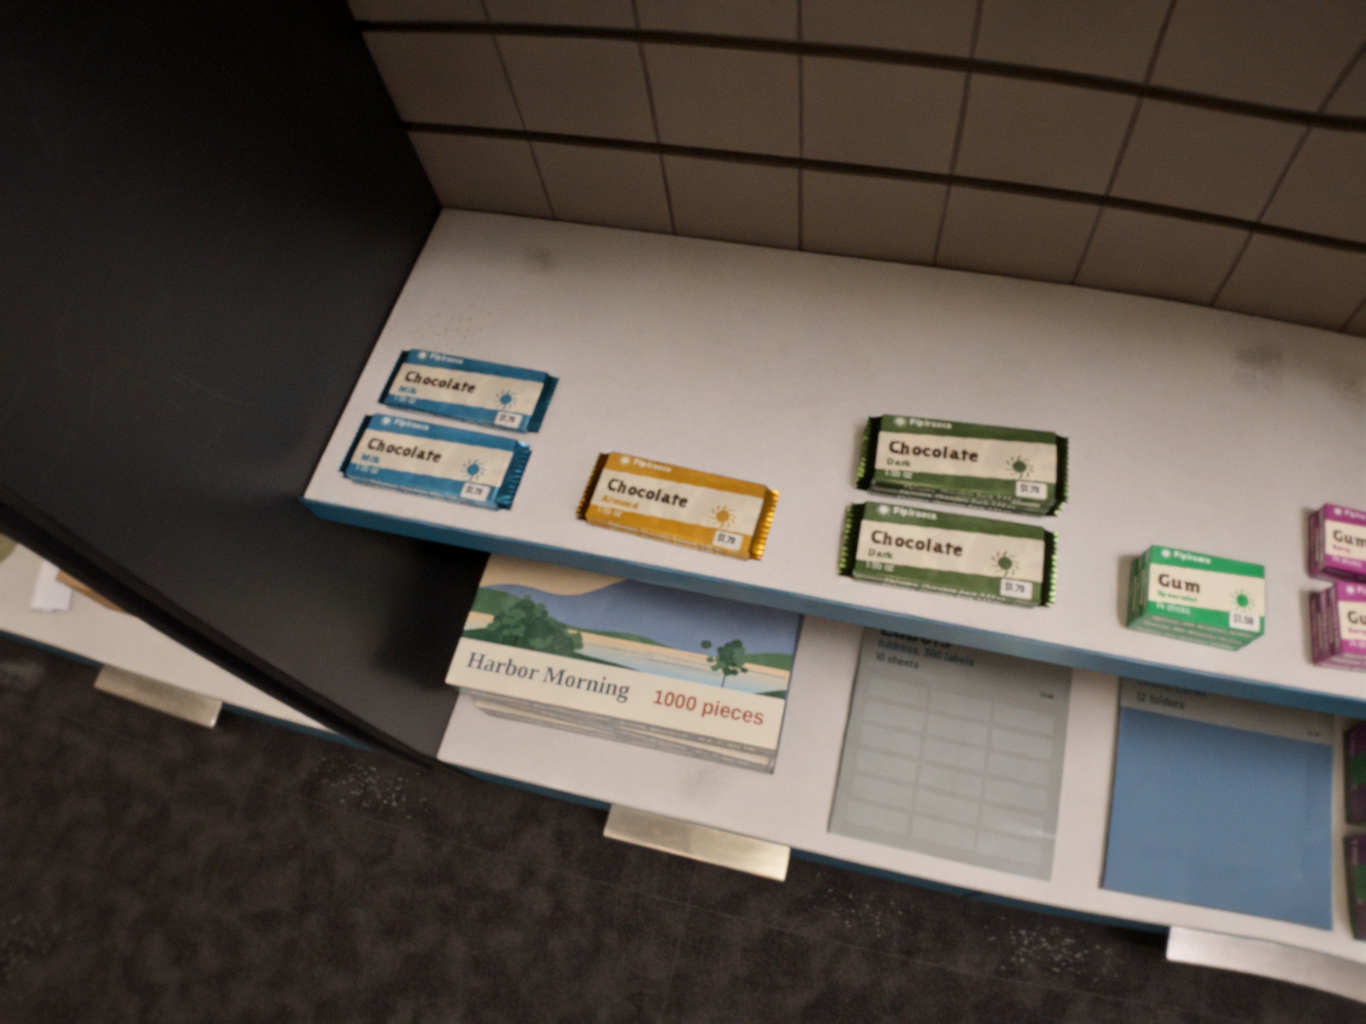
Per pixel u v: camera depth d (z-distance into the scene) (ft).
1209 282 2.138
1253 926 2.704
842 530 2.028
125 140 1.474
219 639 2.048
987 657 3.137
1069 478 2.034
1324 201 1.818
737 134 2.103
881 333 2.258
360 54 2.081
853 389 2.192
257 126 1.799
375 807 3.667
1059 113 1.832
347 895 3.517
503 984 3.326
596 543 2.069
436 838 3.591
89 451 1.537
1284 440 2.026
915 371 2.198
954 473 1.968
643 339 2.317
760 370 2.242
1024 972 3.182
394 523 2.168
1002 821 2.894
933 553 1.920
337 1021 3.300
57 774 3.835
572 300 2.395
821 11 1.760
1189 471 2.014
